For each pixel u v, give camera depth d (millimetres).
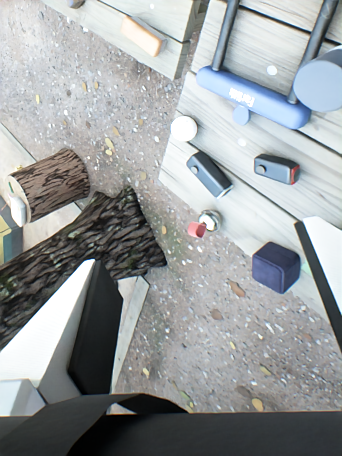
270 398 1847
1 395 66
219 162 679
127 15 1229
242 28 573
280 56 540
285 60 536
